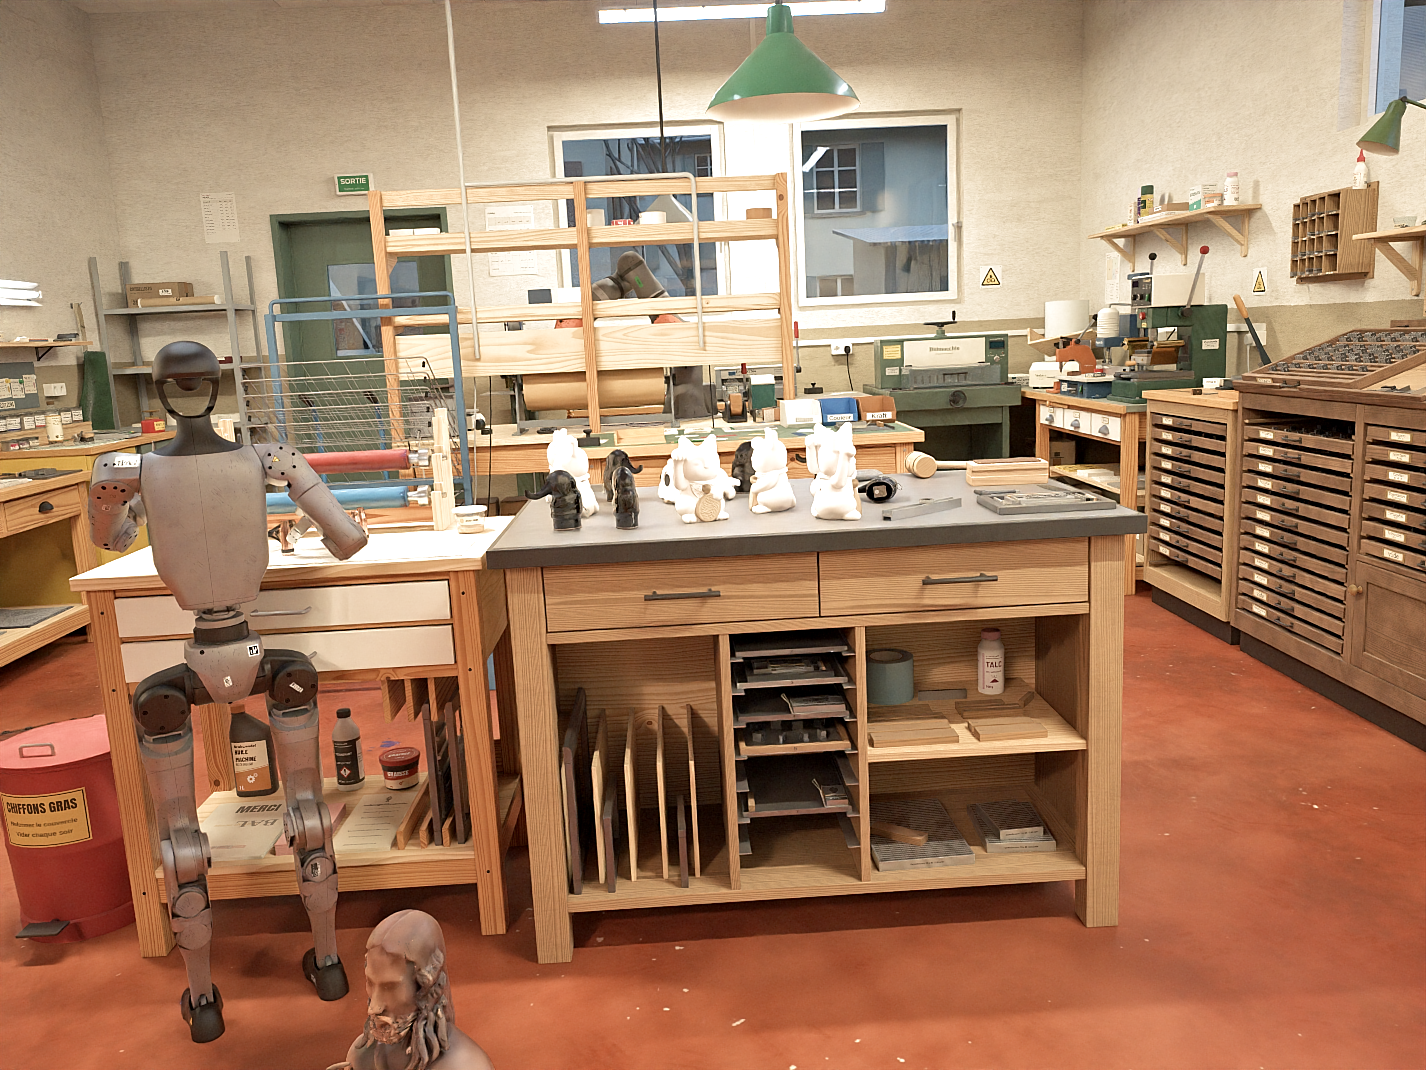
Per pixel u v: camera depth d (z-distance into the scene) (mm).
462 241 4546
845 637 2377
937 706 2559
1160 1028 2029
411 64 6757
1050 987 2169
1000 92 6924
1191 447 4723
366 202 6886
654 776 2749
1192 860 2641
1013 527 2177
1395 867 2563
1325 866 2583
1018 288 7140
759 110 2542
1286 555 3821
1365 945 2258
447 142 6844
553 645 2633
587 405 4796
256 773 2773
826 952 2328
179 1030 2167
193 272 6918
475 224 6936
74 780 2466
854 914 2473
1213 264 5400
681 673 2705
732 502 2585
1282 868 2583
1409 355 3472
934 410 6392
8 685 4575
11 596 5334
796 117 2555
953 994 2161
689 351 4661
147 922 2423
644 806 2761
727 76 6842
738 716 2298
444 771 2527
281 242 6929
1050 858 2404
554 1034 2098
